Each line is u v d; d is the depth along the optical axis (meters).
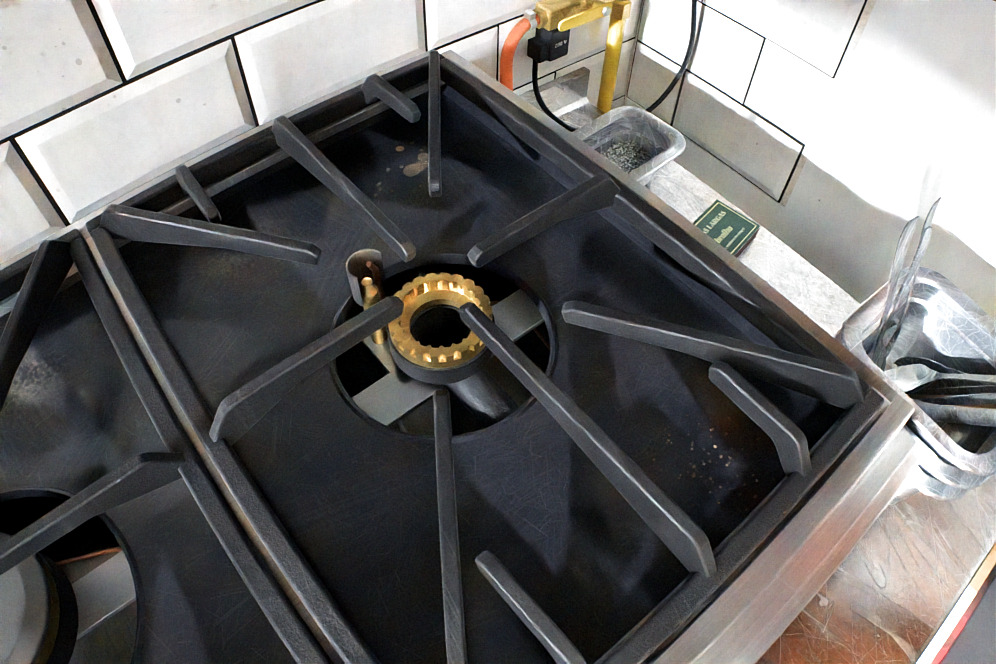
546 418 0.447
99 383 0.447
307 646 0.310
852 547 0.391
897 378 0.583
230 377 0.455
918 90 0.626
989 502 0.582
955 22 0.558
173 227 0.440
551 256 0.527
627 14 0.798
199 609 0.364
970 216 0.653
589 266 0.523
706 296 0.504
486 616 0.373
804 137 0.783
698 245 0.470
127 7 0.441
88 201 0.526
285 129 0.497
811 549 0.376
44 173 0.482
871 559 0.550
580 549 0.397
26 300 0.398
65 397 0.439
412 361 0.446
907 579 0.539
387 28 0.624
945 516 0.573
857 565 0.547
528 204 0.559
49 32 0.415
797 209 0.852
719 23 0.777
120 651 0.428
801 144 0.789
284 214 0.545
